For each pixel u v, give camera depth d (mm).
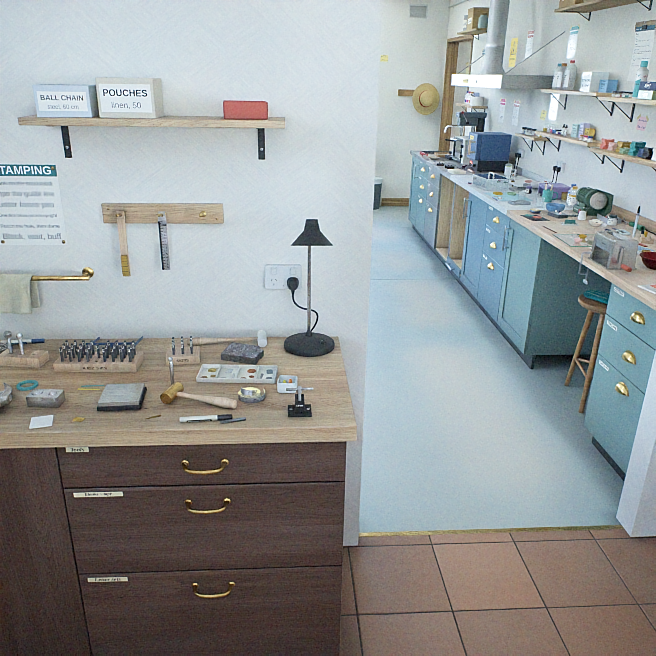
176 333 2050
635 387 2640
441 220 6093
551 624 2097
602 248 2891
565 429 3263
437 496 2725
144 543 1659
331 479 1619
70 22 1689
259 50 1744
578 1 4048
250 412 1585
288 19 1719
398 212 8362
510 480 2842
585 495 2749
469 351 4169
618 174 3922
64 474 1563
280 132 1831
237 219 1920
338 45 1752
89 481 1575
